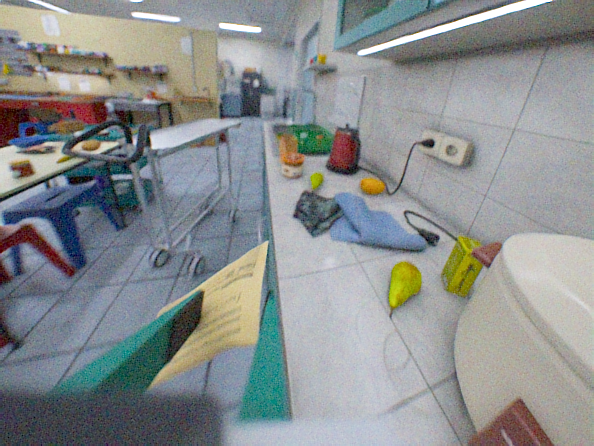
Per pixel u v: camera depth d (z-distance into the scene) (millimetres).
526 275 167
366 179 703
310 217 502
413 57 696
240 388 666
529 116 383
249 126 5261
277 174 805
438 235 461
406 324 293
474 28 365
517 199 401
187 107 3336
